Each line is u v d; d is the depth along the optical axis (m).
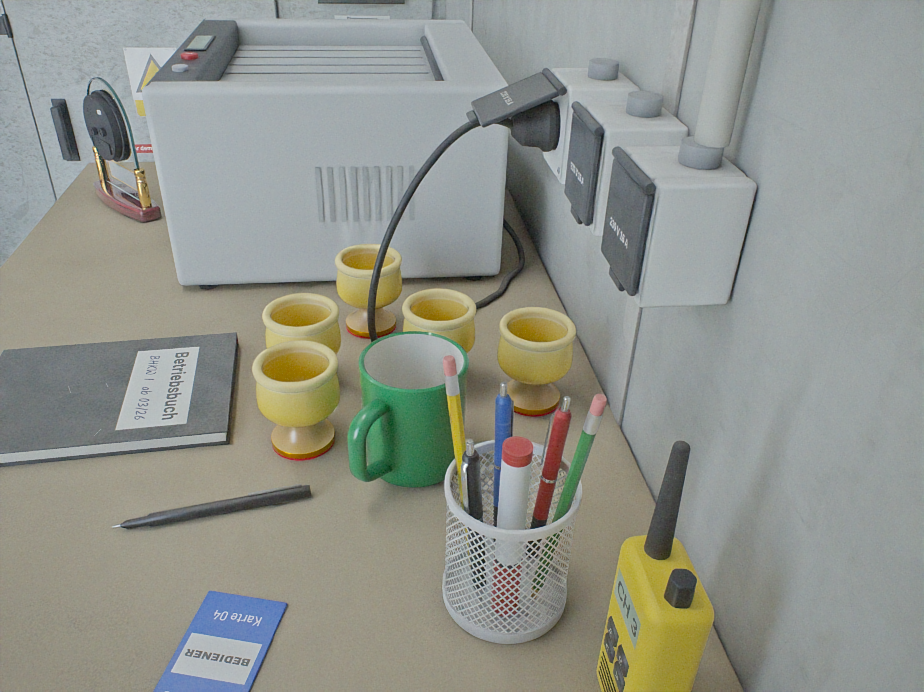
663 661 0.371
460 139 0.785
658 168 0.427
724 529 0.476
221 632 0.475
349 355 0.745
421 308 0.703
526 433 0.651
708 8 0.467
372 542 0.543
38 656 0.460
